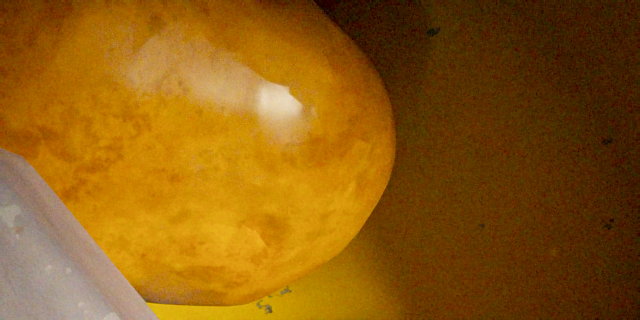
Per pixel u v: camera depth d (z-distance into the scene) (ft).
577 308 0.815
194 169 0.572
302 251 0.629
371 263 0.821
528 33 0.695
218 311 0.875
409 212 0.788
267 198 0.589
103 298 0.396
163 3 0.550
